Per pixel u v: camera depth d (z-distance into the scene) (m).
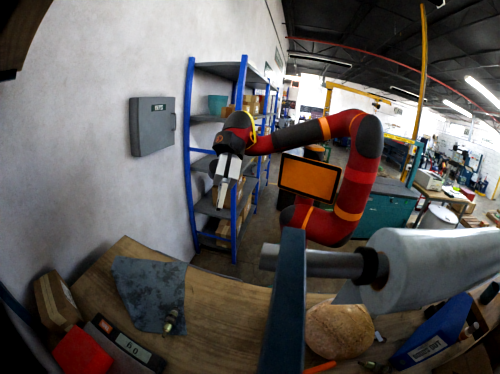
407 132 12.890
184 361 0.228
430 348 0.151
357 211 0.529
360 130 0.461
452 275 0.087
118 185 0.643
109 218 0.579
